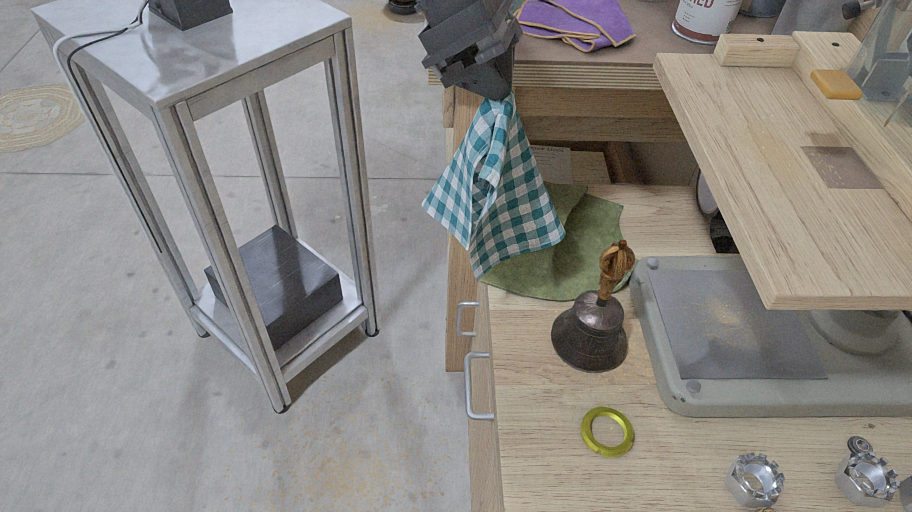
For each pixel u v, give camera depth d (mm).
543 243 679
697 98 603
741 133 565
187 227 1818
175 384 1456
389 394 1463
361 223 1255
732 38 642
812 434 658
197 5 881
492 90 533
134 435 1364
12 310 1583
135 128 2140
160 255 1297
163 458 1331
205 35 879
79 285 1649
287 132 2163
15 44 2492
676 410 660
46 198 1877
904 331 715
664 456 633
